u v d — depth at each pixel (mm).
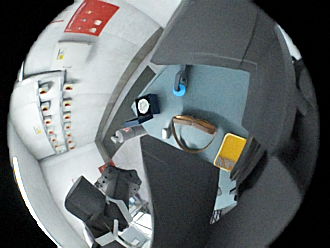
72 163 2170
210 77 339
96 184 2174
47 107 744
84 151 2726
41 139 964
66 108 1230
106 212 104
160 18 636
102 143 3280
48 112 871
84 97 1425
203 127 325
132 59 1439
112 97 2039
